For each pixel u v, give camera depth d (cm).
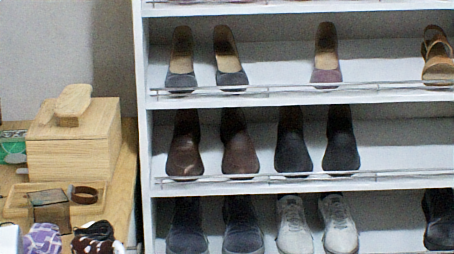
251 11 259.4
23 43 295.3
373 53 288.0
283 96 267.6
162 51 291.4
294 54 288.3
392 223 298.9
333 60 279.6
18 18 293.0
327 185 274.2
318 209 302.1
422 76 272.6
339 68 274.9
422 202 304.2
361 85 272.0
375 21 295.7
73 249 208.5
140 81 263.7
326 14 294.8
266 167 282.3
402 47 290.9
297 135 283.0
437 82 266.0
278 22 295.2
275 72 279.2
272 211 305.4
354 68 280.4
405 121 302.2
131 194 248.4
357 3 259.5
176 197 294.7
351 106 303.5
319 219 301.4
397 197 310.3
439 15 295.6
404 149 288.9
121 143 277.4
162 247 291.3
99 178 252.6
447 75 273.2
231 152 280.4
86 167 251.7
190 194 274.3
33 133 250.4
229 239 285.9
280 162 278.9
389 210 304.5
